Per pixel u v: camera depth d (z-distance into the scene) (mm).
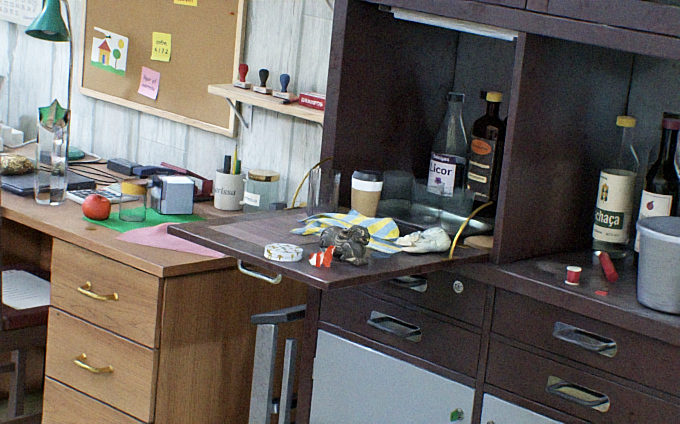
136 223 4085
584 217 3523
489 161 3706
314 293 3718
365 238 3161
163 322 3803
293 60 4245
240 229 3352
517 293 3298
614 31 3102
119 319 3881
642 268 3138
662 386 3111
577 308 3199
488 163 3708
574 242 3519
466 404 3446
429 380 3510
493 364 3385
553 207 3438
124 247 3875
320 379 3737
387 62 3689
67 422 4062
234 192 4301
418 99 3790
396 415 3587
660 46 3037
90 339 3965
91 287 3942
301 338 4141
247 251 3196
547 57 3308
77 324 3995
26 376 5033
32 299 4387
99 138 4825
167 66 4565
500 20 3282
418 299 3508
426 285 3486
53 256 4033
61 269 4016
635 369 3148
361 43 3617
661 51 3037
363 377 3644
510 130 3292
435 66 3805
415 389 3541
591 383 3222
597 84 3446
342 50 3583
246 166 4407
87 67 4808
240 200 4321
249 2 4334
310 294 3727
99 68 4771
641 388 3142
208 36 4438
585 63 3401
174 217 4178
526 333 3318
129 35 4663
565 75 3363
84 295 3964
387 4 3482
